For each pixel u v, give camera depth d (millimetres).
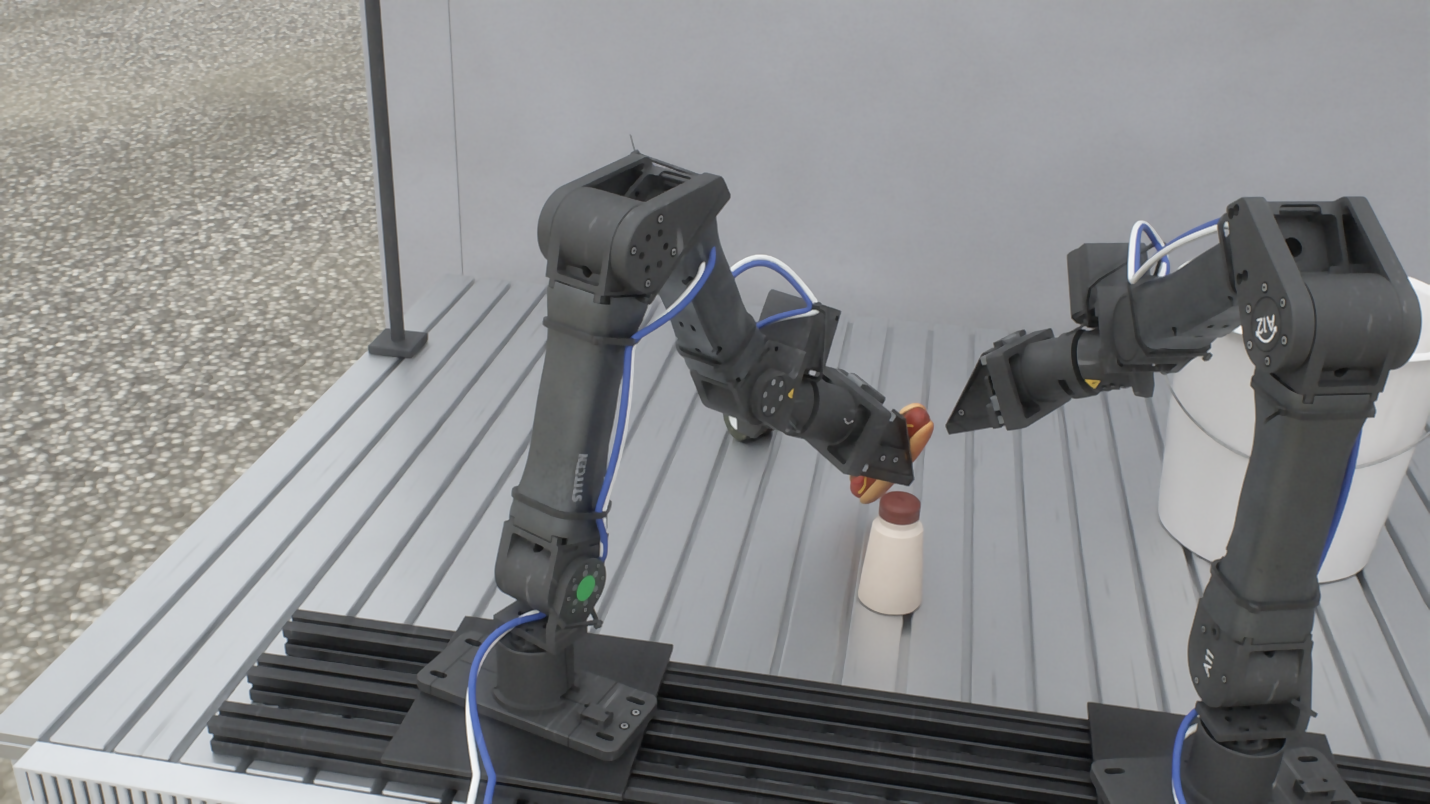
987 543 1375
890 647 1212
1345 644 1241
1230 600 927
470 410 1599
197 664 1154
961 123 1912
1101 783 996
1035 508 1442
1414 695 1191
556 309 972
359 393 1629
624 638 1149
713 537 1367
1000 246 1981
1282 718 968
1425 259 1884
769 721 1107
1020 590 1301
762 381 1146
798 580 1324
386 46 2008
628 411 988
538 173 2055
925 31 1865
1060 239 1961
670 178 1023
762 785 1003
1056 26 1832
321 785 1033
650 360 1745
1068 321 2014
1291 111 1828
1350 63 1789
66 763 1044
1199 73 1827
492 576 1289
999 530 1399
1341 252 880
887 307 2053
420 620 1222
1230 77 1822
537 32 1959
